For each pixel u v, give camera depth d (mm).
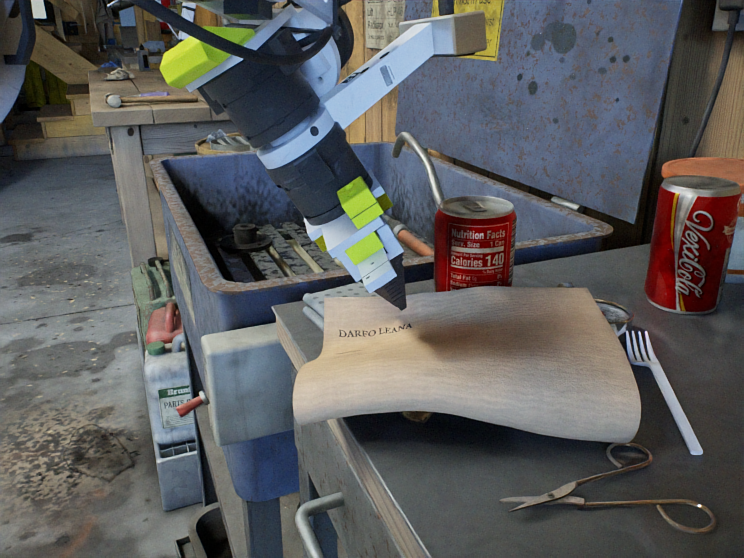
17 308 2829
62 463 1846
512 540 357
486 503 383
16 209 4283
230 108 428
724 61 771
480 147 1181
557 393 411
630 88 847
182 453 1664
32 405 2123
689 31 871
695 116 881
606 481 401
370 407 416
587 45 914
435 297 532
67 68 6483
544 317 491
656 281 626
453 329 499
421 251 1224
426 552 350
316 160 432
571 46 944
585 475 406
